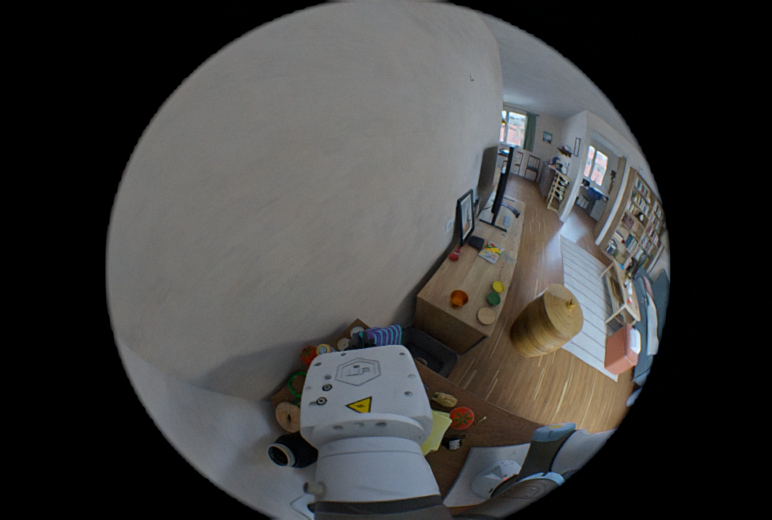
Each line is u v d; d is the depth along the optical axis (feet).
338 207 0.963
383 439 0.184
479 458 0.541
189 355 0.419
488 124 2.349
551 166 6.940
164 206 0.207
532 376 2.591
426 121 1.100
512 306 4.001
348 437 0.213
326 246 1.036
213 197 0.398
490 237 3.329
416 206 1.665
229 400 0.648
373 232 1.340
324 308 1.286
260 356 0.908
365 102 0.655
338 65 0.378
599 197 5.694
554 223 6.721
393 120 0.875
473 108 1.571
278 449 0.418
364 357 0.481
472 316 2.205
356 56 0.373
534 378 2.537
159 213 0.194
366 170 0.972
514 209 4.192
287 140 0.524
